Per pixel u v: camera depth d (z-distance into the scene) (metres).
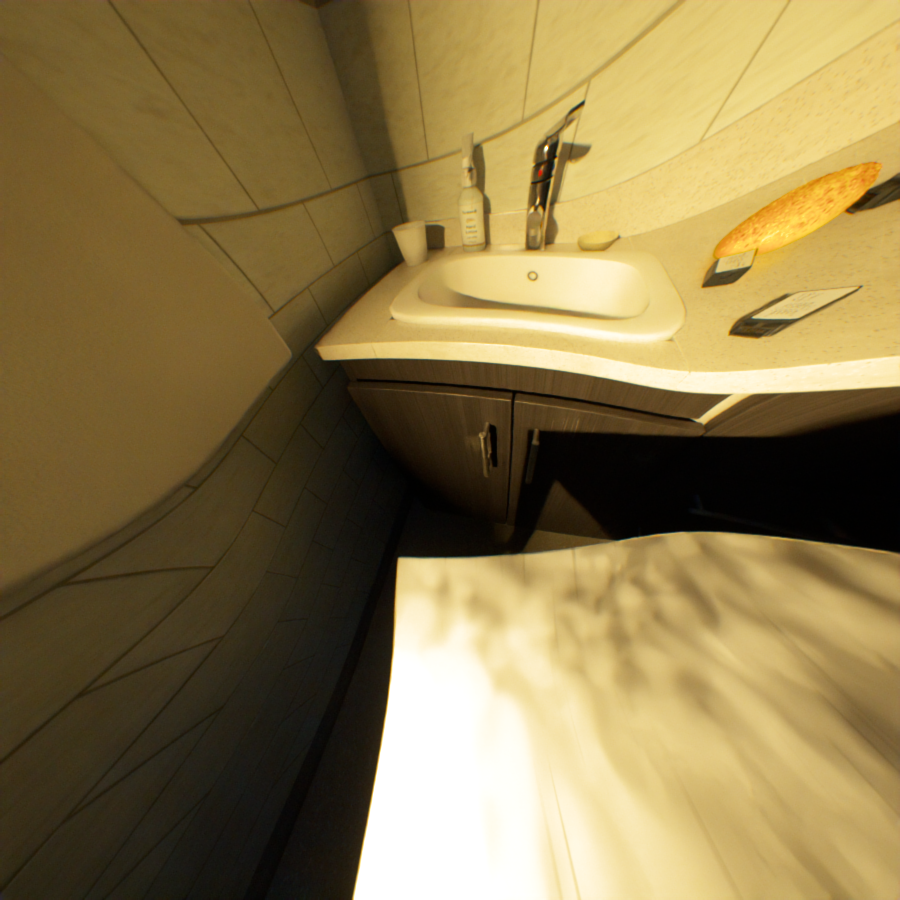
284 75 0.386
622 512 0.600
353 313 0.425
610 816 0.110
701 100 0.401
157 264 0.206
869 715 0.121
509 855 0.109
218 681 0.390
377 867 0.114
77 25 0.267
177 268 0.213
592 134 0.418
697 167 0.421
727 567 0.144
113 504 0.201
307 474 0.531
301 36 0.414
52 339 0.180
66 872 0.347
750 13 0.377
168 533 0.296
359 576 0.773
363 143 0.492
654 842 0.108
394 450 0.643
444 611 0.160
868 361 0.216
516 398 0.392
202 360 0.226
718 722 0.118
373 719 0.699
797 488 0.363
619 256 0.403
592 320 0.292
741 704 0.120
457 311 0.337
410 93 0.440
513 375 0.373
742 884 0.106
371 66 0.442
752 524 0.404
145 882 0.416
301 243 0.394
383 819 0.117
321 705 0.637
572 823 0.109
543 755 0.116
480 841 0.111
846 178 0.307
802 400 0.253
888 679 0.126
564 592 0.154
